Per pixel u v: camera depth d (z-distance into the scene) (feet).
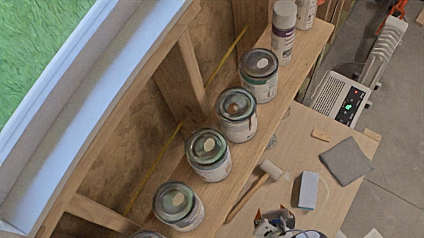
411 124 7.853
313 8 2.858
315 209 4.454
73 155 1.579
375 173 7.632
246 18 3.210
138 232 2.392
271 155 4.572
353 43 8.226
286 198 4.475
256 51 2.638
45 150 1.583
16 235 1.437
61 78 1.507
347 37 8.257
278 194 4.483
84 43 1.533
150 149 3.184
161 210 2.439
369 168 4.508
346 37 8.256
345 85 5.809
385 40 5.979
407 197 7.547
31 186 1.552
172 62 2.202
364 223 7.440
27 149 1.529
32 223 1.522
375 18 8.380
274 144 4.545
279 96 3.010
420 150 7.742
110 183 2.802
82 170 1.696
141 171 3.236
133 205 3.434
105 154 2.522
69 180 1.632
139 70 1.709
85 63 1.599
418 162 7.691
